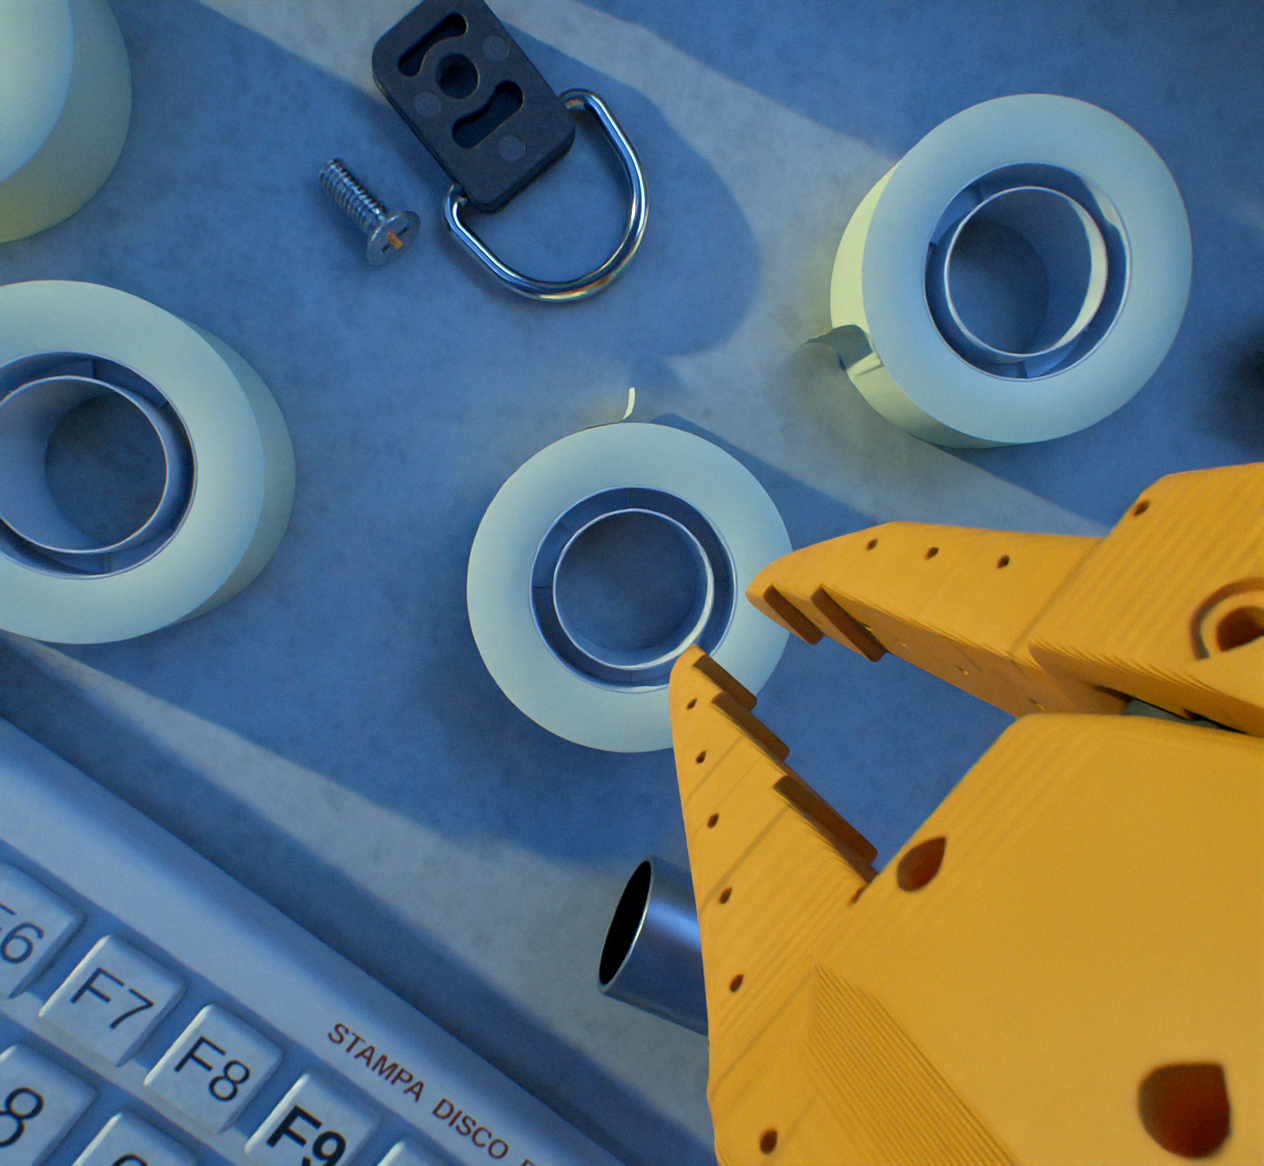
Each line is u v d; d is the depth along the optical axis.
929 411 0.171
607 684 0.173
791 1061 0.073
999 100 0.167
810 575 0.123
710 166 0.183
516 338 0.183
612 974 0.181
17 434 0.167
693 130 0.182
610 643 0.189
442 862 0.190
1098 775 0.062
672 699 0.129
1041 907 0.059
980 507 0.192
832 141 0.184
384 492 0.183
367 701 0.186
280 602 0.183
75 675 0.181
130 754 0.183
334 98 0.177
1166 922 0.054
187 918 0.171
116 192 0.175
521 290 0.178
